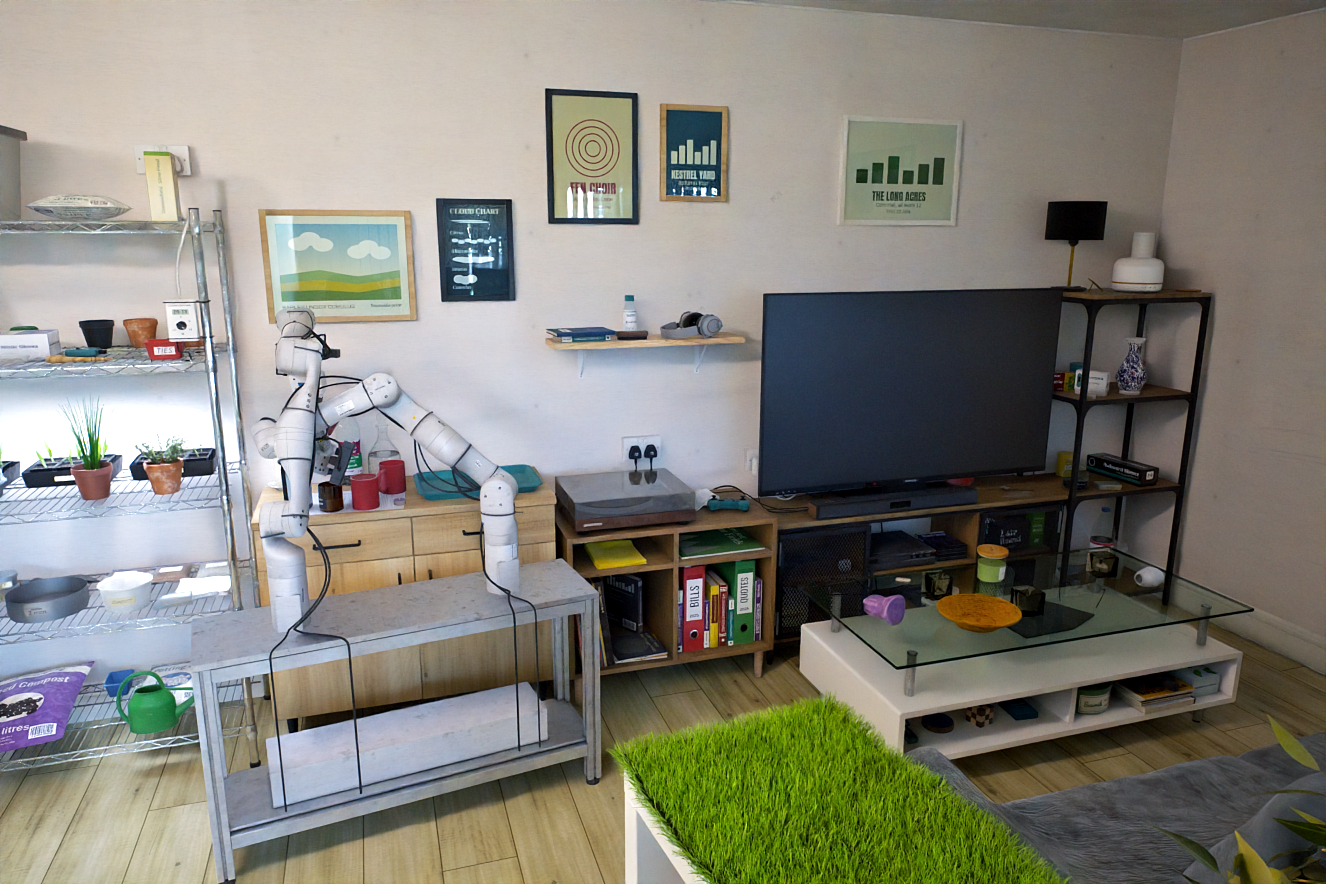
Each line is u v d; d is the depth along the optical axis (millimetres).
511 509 2512
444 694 2986
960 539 3732
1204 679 2970
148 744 2907
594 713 2662
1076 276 3914
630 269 3298
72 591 2748
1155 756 2867
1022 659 2885
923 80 3494
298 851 2415
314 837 2470
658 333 3384
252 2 2755
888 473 3565
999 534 3707
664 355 3411
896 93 3471
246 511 3025
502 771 2560
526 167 3108
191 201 2820
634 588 3351
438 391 3180
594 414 3376
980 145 3631
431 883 2300
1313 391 3392
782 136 3367
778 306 3264
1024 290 3576
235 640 2268
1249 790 1941
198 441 2975
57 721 2653
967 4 3233
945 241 3677
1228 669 2983
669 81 3195
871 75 3423
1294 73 3379
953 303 3488
